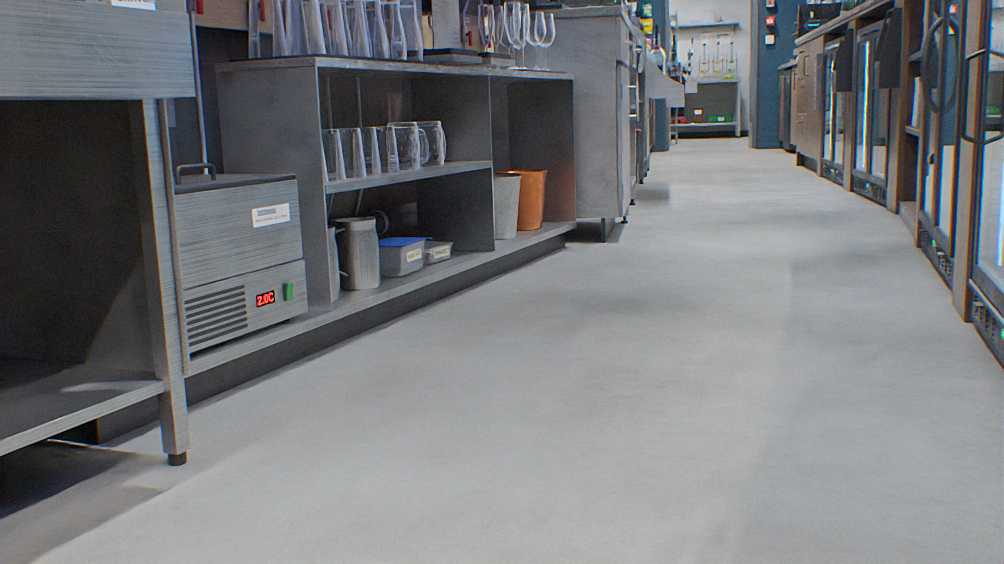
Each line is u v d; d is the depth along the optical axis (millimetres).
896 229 3829
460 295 2762
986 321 1994
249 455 1502
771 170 7407
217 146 2303
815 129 6765
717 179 6704
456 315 2490
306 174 2077
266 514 1275
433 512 1262
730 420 1588
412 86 2948
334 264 2206
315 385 1883
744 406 1659
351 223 2315
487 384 1848
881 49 4351
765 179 6557
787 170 7346
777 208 4738
